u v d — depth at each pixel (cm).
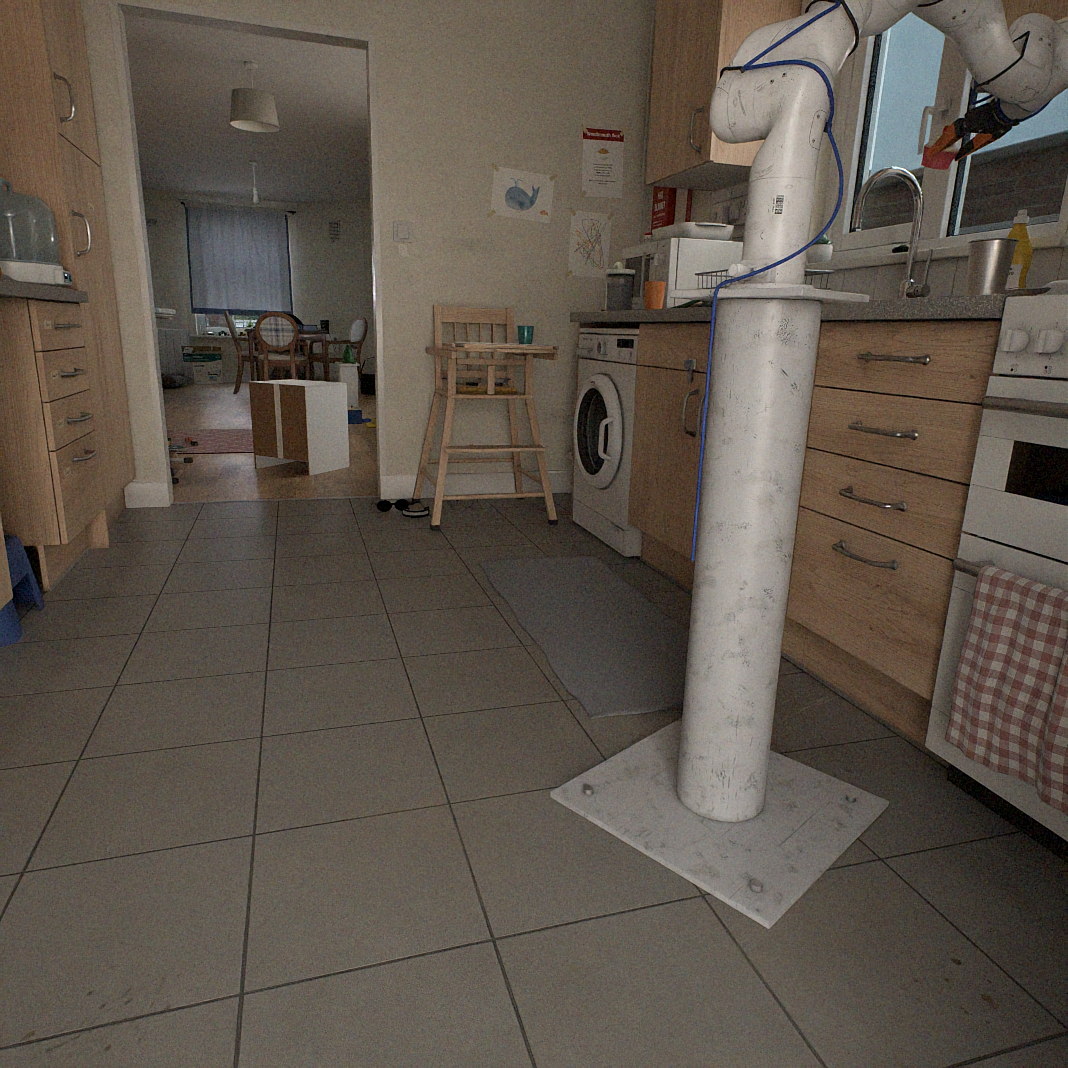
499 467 397.6
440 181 355.0
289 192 969.6
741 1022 97.4
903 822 138.6
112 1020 95.4
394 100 341.2
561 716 172.2
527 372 334.4
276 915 112.4
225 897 115.6
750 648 126.4
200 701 174.4
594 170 374.1
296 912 113.0
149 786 142.4
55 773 145.8
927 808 143.0
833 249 281.6
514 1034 94.7
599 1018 97.2
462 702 177.3
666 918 113.9
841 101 273.7
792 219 112.7
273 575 262.4
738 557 122.9
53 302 237.5
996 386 130.4
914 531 153.3
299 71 504.6
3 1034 93.4
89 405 271.7
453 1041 93.6
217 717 167.6
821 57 112.7
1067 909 119.0
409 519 344.4
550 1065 90.9
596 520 317.7
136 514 338.5
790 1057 93.0
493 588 255.9
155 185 957.5
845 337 169.6
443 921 112.1
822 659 192.6
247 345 1076.0
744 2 262.5
